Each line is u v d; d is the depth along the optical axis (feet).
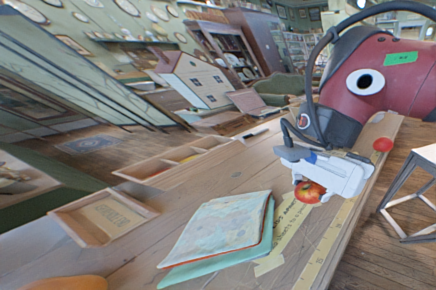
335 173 0.675
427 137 7.109
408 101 0.485
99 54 8.792
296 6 18.382
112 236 0.766
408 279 2.693
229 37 9.416
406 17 16.290
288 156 0.504
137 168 1.090
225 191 1.031
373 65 0.445
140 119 7.220
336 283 2.669
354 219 0.851
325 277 0.633
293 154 0.514
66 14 7.655
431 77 0.405
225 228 0.755
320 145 0.536
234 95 5.734
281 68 11.963
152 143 7.205
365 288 2.603
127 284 0.617
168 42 10.499
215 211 0.844
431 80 0.408
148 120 7.187
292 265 0.660
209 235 0.727
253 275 0.633
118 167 5.667
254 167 1.245
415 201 4.091
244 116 5.343
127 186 1.090
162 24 10.368
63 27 7.703
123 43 9.338
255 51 10.194
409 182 4.690
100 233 0.785
